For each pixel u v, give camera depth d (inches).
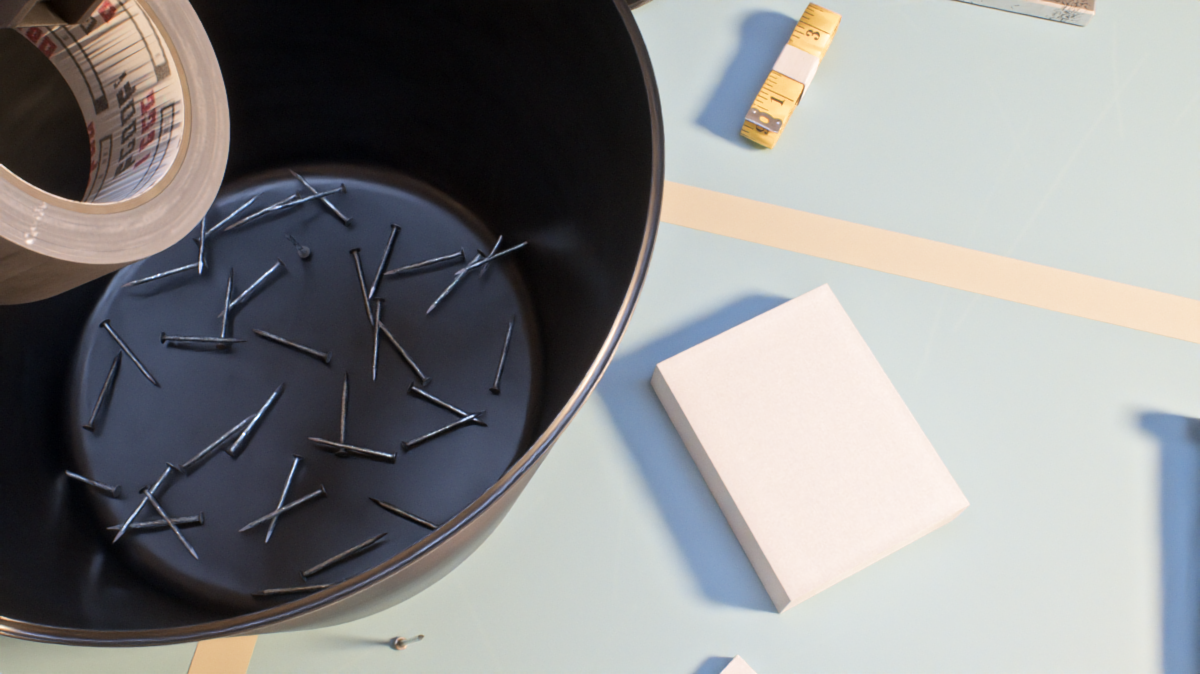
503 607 22.59
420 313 24.78
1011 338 25.24
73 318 23.98
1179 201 26.75
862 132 27.18
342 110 24.58
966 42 28.31
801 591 21.77
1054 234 26.29
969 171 26.87
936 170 26.84
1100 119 27.56
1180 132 27.50
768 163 26.76
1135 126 27.52
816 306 24.16
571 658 22.26
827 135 27.11
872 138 27.12
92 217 12.86
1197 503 23.92
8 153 21.19
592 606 22.66
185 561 22.55
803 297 24.23
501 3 20.25
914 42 28.25
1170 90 27.96
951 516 22.76
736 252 25.82
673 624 22.58
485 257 25.35
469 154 24.15
